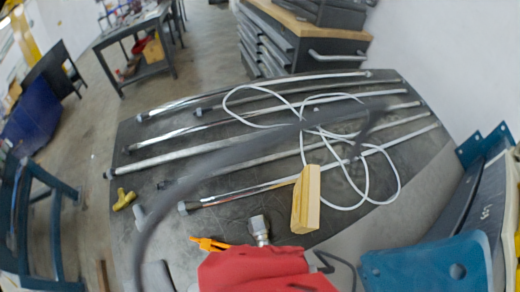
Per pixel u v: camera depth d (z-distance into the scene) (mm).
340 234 265
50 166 1029
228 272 76
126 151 308
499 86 178
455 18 249
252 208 288
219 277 75
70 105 1651
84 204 949
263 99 429
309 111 417
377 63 774
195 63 2058
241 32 1296
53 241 434
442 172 342
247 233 265
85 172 1115
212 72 1939
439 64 429
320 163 342
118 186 279
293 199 284
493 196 96
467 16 190
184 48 2316
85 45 3362
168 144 344
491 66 186
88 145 1283
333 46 688
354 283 85
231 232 264
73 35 2436
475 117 329
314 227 193
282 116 402
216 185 305
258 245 237
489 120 262
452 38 312
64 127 1390
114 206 240
